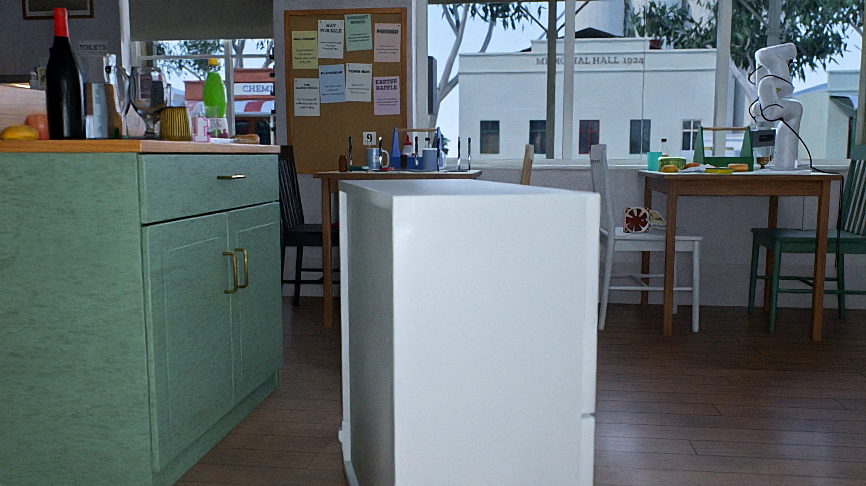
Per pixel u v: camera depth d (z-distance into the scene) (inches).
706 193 127.83
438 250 45.05
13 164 65.25
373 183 64.07
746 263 156.87
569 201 46.82
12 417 68.29
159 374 67.09
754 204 155.23
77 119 65.45
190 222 72.89
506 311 46.63
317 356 118.24
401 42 158.98
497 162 166.77
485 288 46.10
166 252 67.84
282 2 161.87
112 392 66.78
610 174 157.99
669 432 85.80
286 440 83.38
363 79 161.33
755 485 72.02
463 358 46.28
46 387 67.51
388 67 160.41
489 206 45.53
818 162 158.67
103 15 264.51
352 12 159.44
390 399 51.04
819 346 124.47
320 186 165.84
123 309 65.67
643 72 158.01
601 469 75.69
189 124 73.69
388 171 145.08
